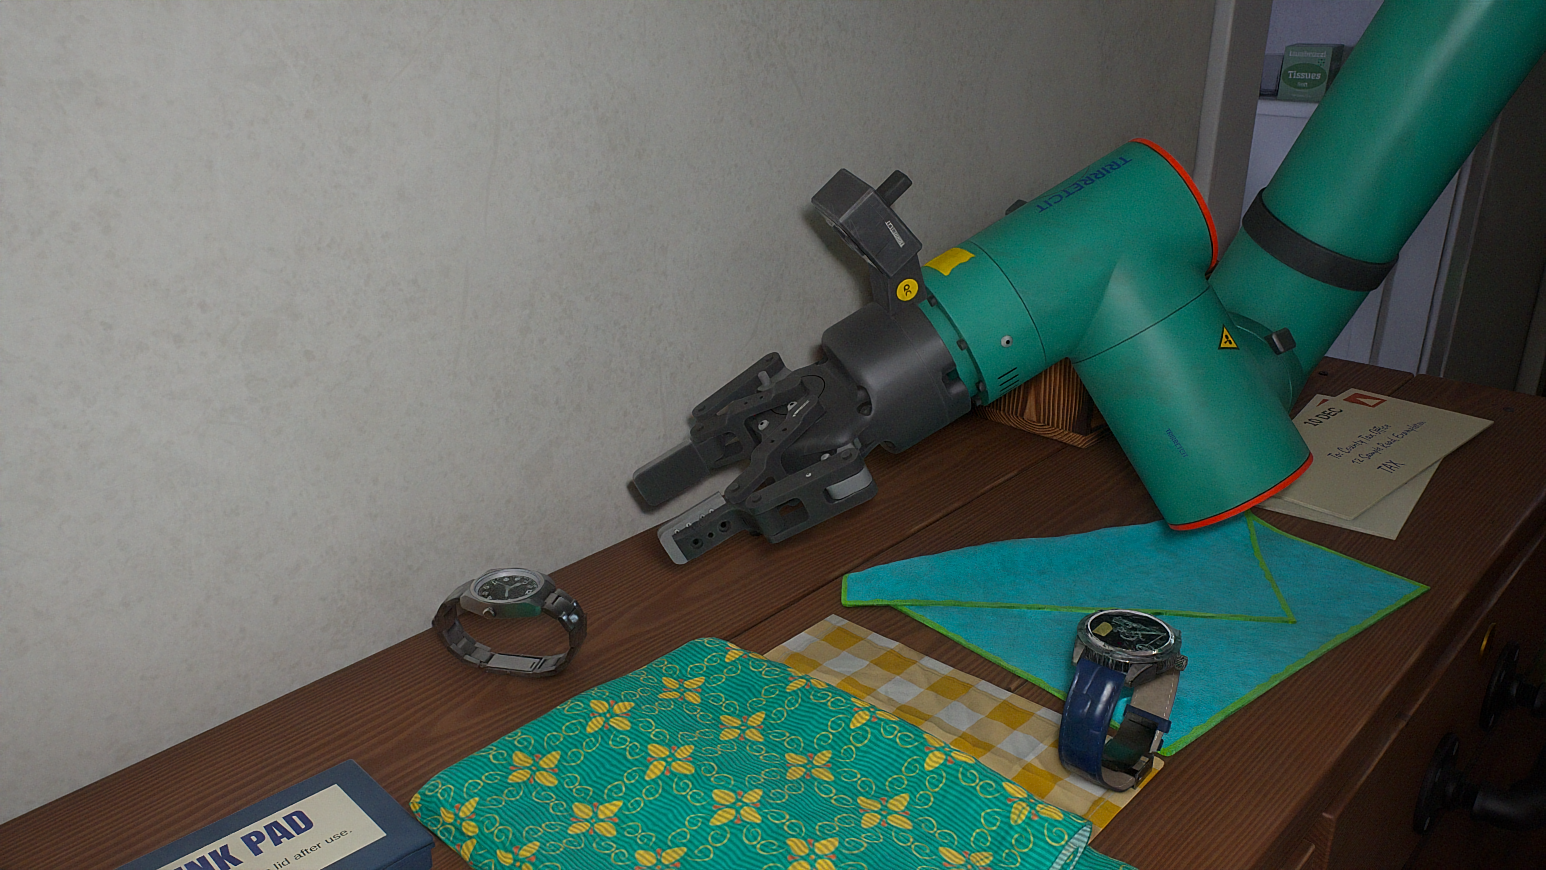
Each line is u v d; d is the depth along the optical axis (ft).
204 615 1.898
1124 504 2.668
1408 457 2.846
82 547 1.737
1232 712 1.942
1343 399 3.203
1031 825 1.597
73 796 1.795
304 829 1.631
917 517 2.615
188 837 1.623
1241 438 1.964
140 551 1.799
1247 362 1.998
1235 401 1.966
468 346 2.134
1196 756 1.845
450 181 2.026
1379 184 2.027
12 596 1.687
